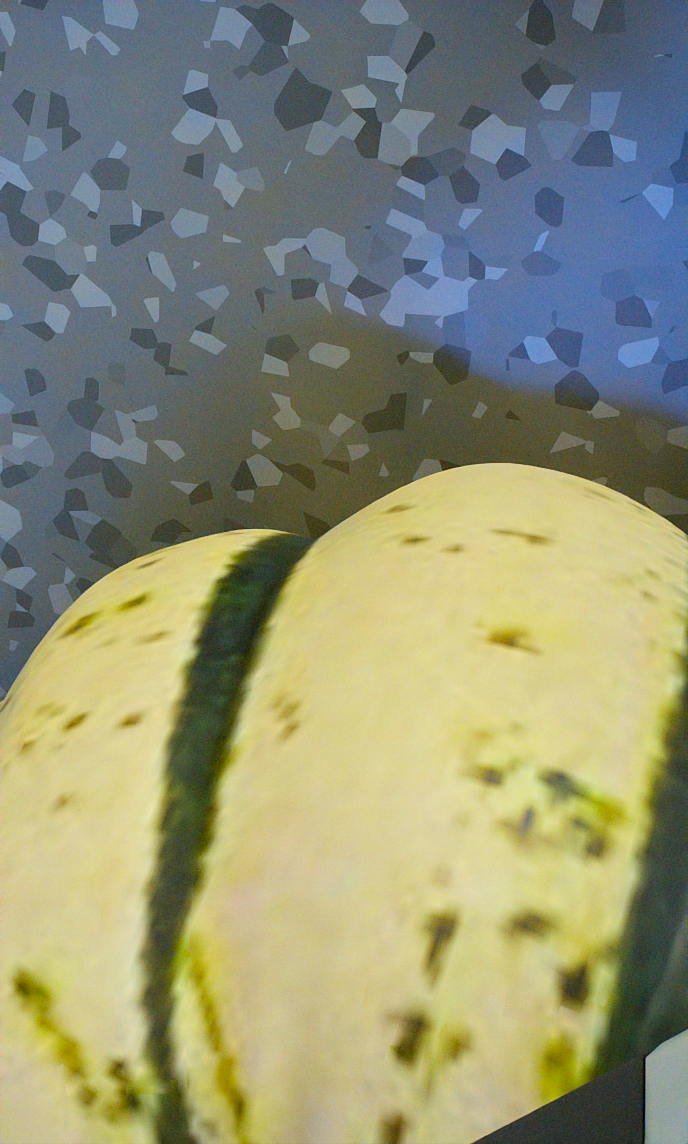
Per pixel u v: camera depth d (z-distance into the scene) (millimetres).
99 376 162
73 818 119
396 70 142
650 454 152
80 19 147
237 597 129
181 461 164
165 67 147
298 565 130
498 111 142
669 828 109
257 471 162
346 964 107
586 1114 92
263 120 147
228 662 123
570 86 139
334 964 107
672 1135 86
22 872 119
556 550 121
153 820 117
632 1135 88
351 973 106
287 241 151
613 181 142
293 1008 108
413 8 140
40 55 149
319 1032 107
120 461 165
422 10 139
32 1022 115
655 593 119
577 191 143
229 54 145
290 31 143
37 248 157
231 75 146
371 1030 105
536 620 115
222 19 144
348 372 155
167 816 117
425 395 154
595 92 139
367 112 144
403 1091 105
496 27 139
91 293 158
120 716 123
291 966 108
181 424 162
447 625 115
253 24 143
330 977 107
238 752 117
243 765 116
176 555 138
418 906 106
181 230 153
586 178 142
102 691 125
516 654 114
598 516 125
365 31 141
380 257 150
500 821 107
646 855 108
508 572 119
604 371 149
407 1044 105
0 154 154
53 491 169
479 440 155
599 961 105
